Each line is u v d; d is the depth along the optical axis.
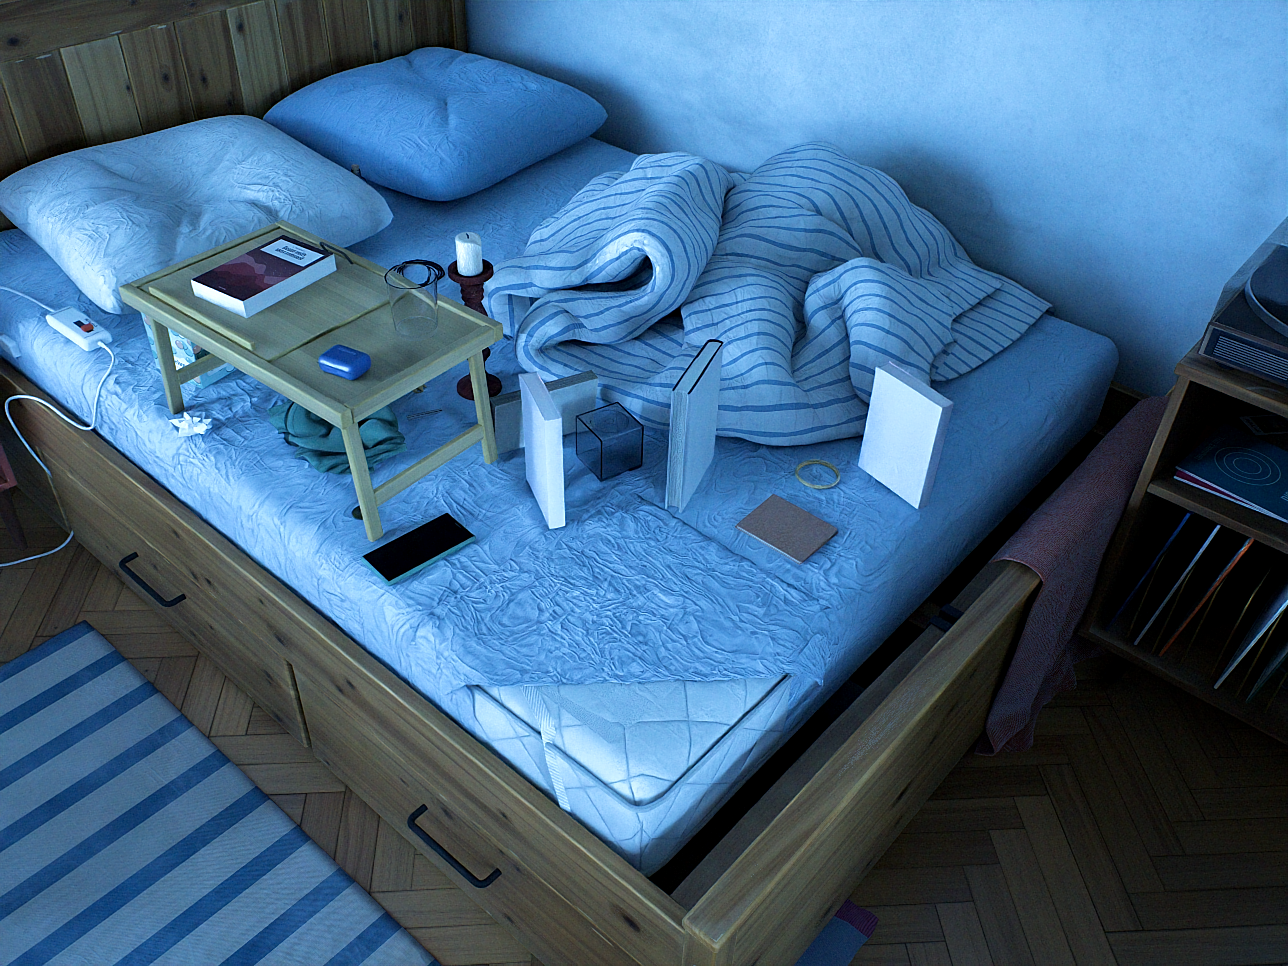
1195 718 2.117
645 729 1.379
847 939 1.742
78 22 2.266
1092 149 2.075
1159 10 1.893
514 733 1.437
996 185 2.233
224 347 1.558
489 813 1.523
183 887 1.776
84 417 2.010
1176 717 2.117
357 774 1.832
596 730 1.373
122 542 2.117
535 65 2.927
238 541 1.780
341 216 2.186
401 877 1.807
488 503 1.693
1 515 2.293
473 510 1.680
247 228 2.085
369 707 1.639
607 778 1.345
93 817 1.867
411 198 2.484
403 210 2.438
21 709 2.034
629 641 1.479
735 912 1.268
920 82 2.238
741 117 2.568
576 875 1.426
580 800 1.400
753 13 2.419
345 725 1.759
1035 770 2.012
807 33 2.355
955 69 2.178
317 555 1.612
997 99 2.150
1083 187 2.119
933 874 1.844
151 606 2.191
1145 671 2.205
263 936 1.718
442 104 2.513
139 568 2.122
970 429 1.881
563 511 1.628
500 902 1.667
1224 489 1.813
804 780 1.539
